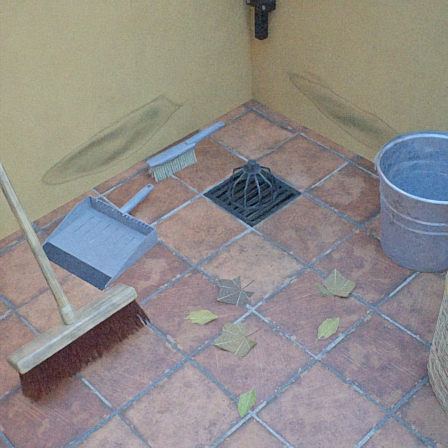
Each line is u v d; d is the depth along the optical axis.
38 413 1.583
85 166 2.084
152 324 1.754
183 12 2.064
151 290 1.835
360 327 1.721
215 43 2.213
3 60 1.740
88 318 1.612
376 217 2.001
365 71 2.027
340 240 1.941
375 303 1.773
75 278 1.878
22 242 1.986
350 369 1.634
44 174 1.993
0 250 1.966
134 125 2.141
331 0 1.993
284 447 1.499
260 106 2.427
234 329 1.722
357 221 1.992
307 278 1.843
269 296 1.806
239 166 2.193
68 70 1.884
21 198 1.978
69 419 1.568
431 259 1.802
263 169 2.180
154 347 1.702
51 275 1.569
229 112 2.408
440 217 1.688
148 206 2.075
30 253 1.952
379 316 1.744
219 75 2.294
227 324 1.728
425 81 1.891
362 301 1.782
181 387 1.617
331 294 1.799
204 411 1.569
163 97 2.169
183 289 1.833
